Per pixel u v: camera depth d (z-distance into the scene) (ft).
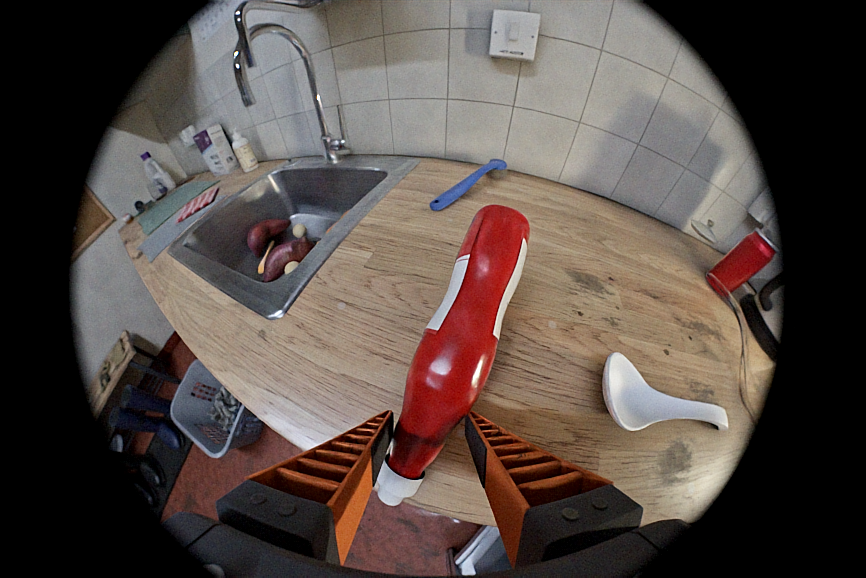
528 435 0.435
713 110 0.434
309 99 1.363
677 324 0.591
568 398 0.484
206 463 1.974
